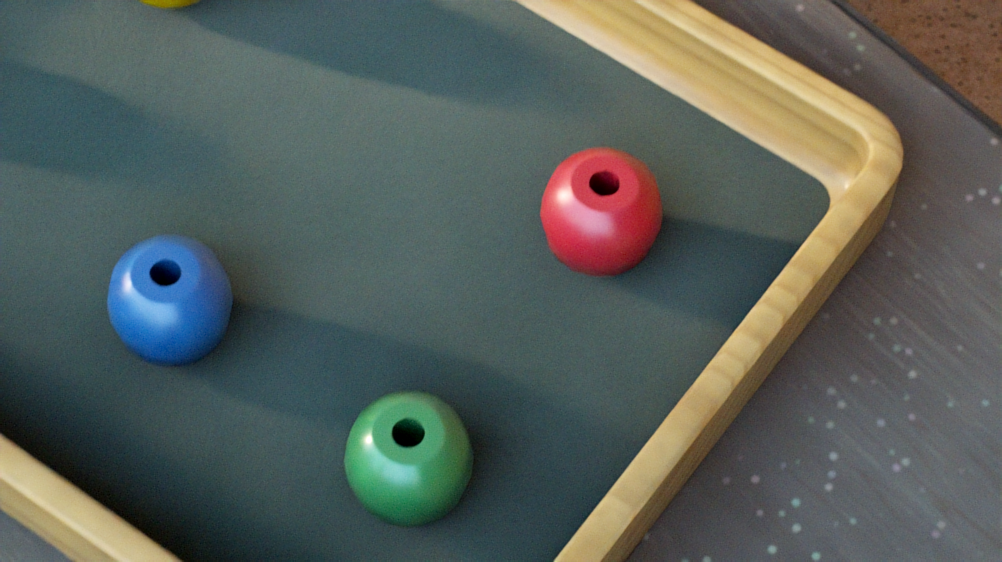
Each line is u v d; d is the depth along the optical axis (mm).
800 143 479
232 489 443
